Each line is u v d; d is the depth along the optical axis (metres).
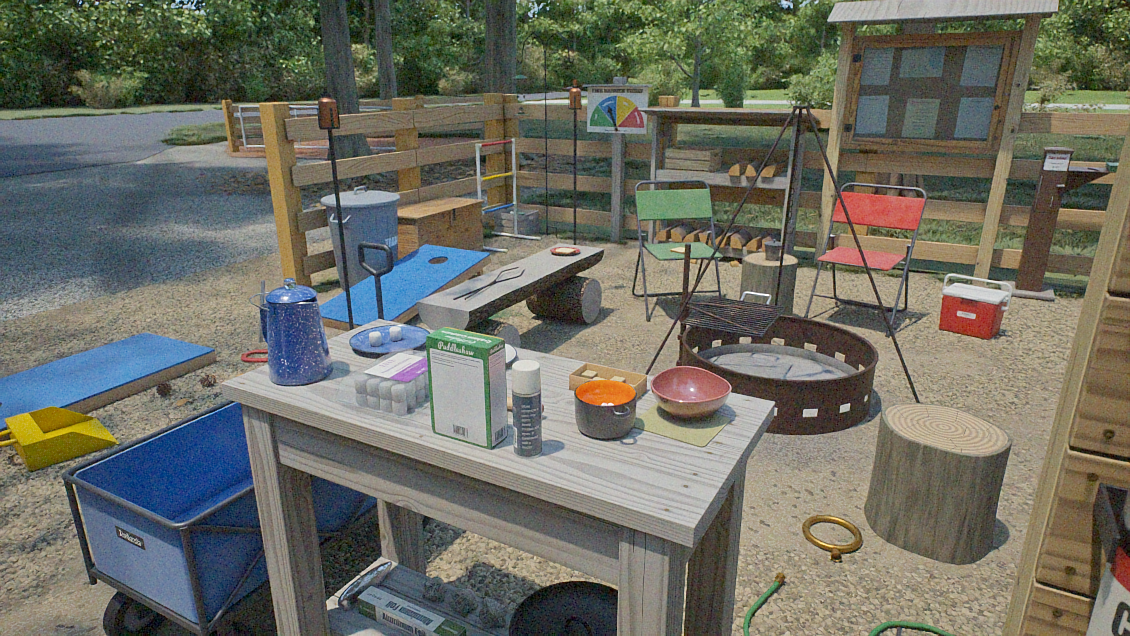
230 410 2.286
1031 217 5.046
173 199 9.266
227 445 2.297
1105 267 0.623
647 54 28.784
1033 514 0.758
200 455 2.218
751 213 7.948
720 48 25.721
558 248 4.702
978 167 5.354
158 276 5.778
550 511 1.246
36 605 2.227
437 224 5.856
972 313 4.367
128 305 5.075
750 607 2.202
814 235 6.072
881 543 2.489
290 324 1.538
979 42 5.062
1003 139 5.134
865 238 5.881
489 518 1.327
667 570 1.142
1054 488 0.677
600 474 1.224
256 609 2.196
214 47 37.521
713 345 4.286
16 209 8.602
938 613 2.177
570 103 4.822
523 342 4.346
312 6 43.801
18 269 5.995
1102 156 12.774
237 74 37.226
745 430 1.372
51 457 3.007
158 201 9.122
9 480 2.910
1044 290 5.192
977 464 2.270
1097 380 0.618
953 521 2.348
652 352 4.183
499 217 7.177
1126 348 0.601
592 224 7.092
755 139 16.399
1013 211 5.326
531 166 12.238
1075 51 48.987
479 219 6.354
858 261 4.419
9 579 2.345
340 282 5.354
